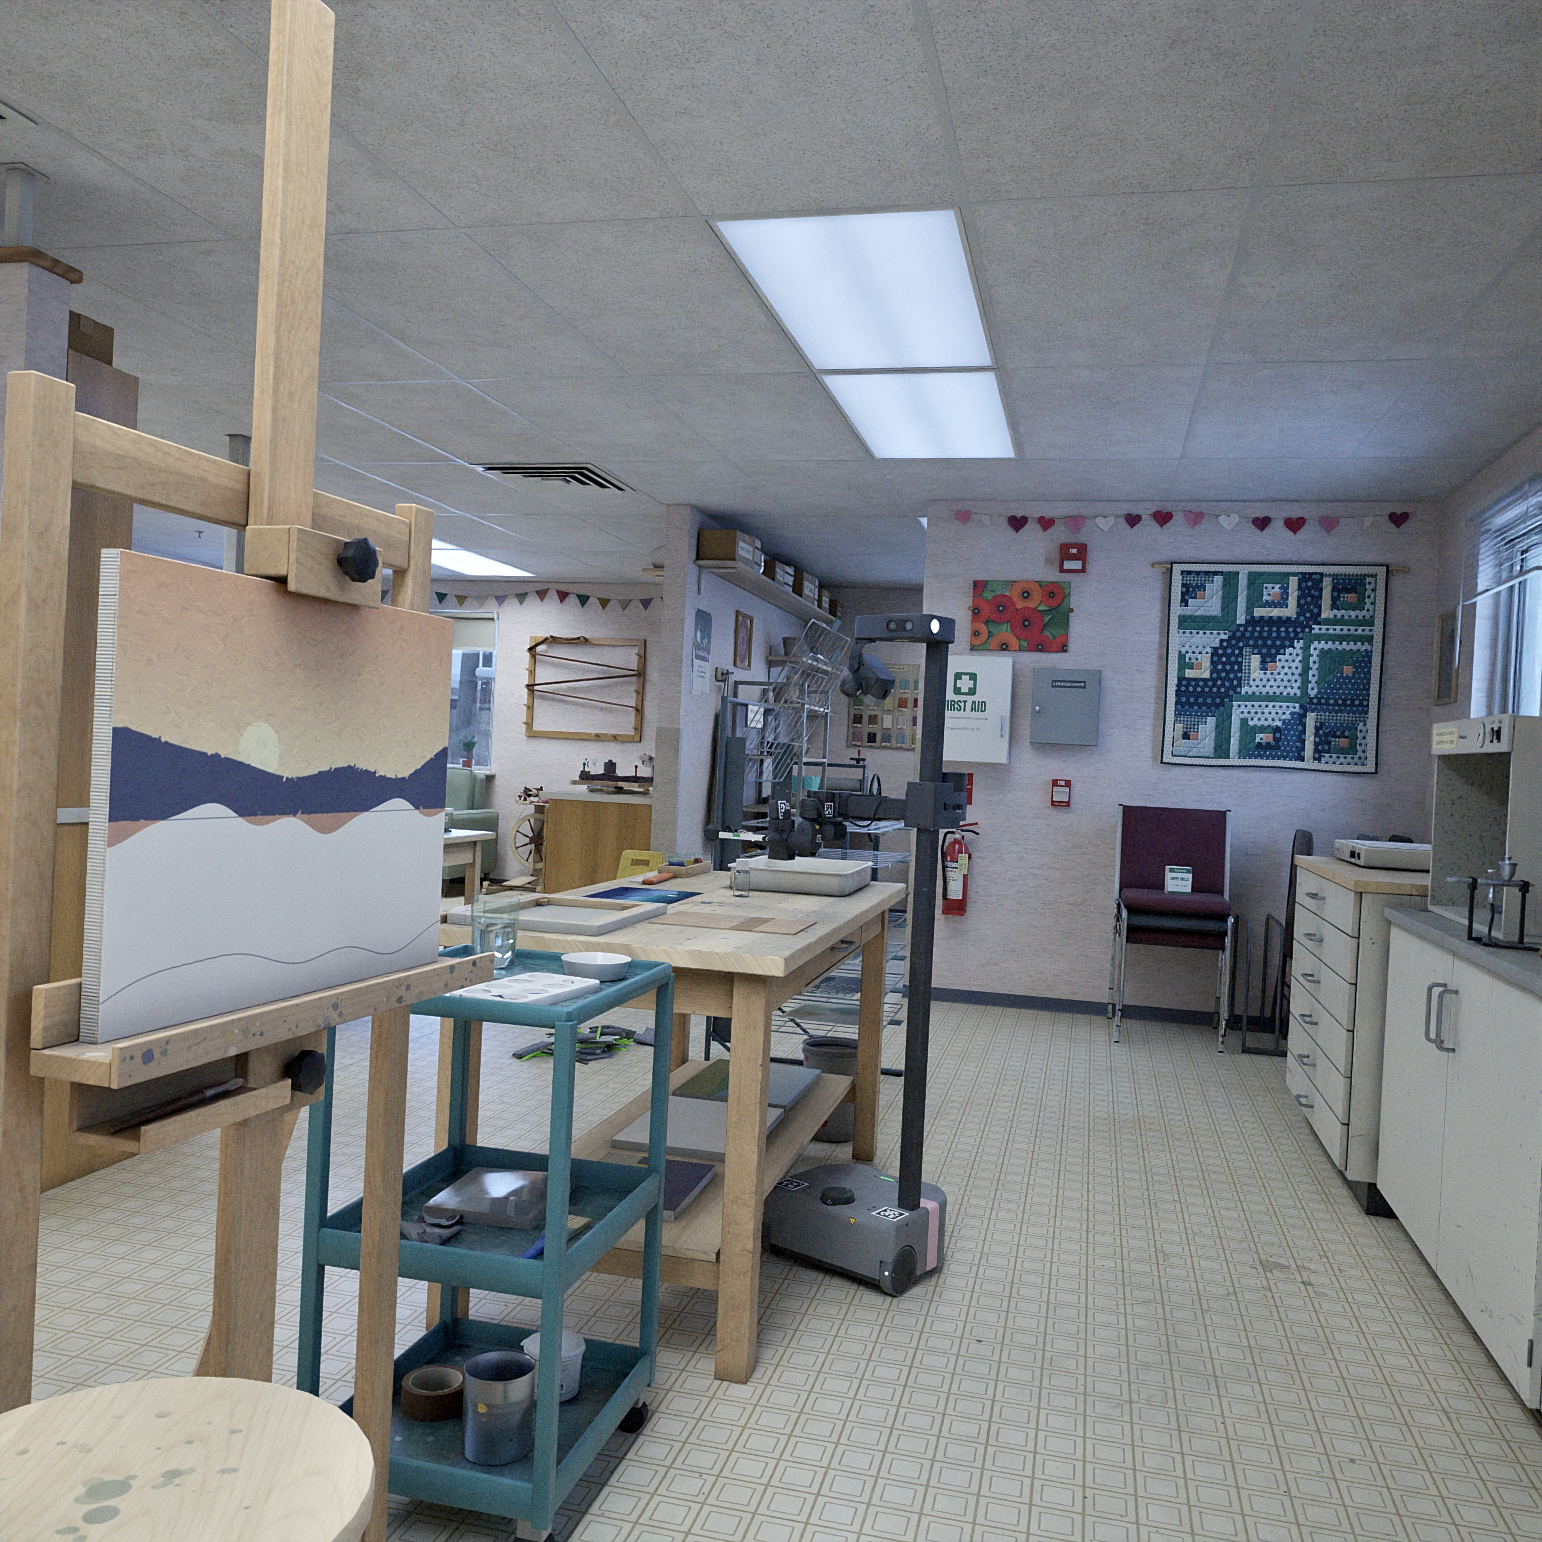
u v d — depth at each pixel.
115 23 2.317
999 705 5.921
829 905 3.074
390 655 1.434
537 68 2.399
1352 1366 2.498
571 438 5.272
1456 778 3.259
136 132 2.739
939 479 5.691
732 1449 2.089
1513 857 2.678
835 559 8.118
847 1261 2.752
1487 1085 2.469
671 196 2.925
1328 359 3.823
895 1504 1.957
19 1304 1.082
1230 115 2.445
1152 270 3.214
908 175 2.762
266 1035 1.187
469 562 9.106
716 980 2.335
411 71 2.432
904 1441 2.140
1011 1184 3.489
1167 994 5.896
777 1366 2.381
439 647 1.526
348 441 5.523
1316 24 2.138
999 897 6.073
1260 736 5.780
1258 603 5.785
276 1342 2.378
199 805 1.169
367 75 2.455
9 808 1.054
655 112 2.543
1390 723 5.679
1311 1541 1.915
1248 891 5.816
